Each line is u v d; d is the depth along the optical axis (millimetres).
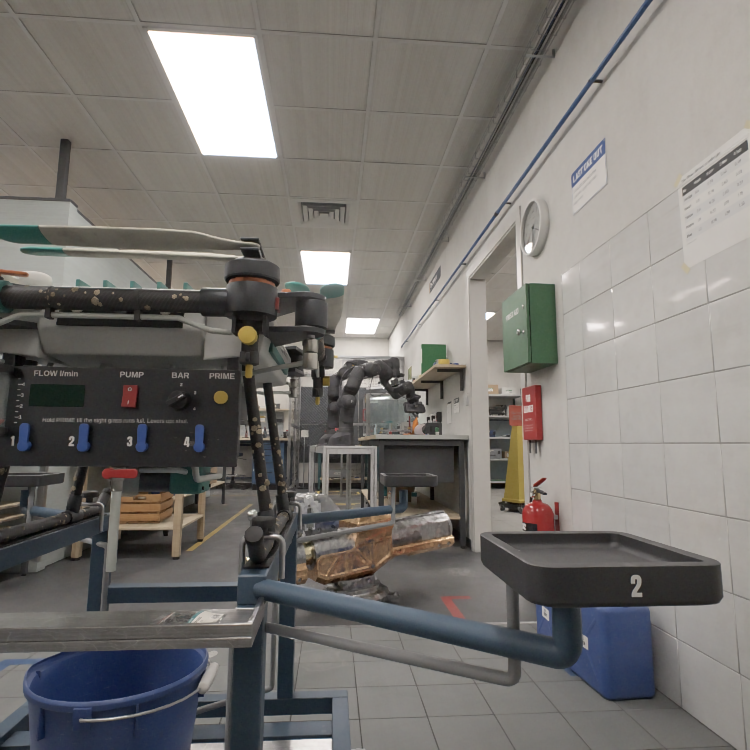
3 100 3201
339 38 2692
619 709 1586
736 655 1384
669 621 1659
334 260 5924
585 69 2284
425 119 3362
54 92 3125
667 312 1694
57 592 2784
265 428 9677
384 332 9777
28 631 583
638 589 421
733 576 1399
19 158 3856
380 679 1778
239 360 787
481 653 2005
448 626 561
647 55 1827
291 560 1349
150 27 2621
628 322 1918
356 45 2743
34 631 583
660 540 1711
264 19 2577
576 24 2378
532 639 516
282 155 3788
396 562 3540
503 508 6348
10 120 3399
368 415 6049
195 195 4414
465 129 3466
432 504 4896
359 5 2492
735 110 1419
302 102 3203
